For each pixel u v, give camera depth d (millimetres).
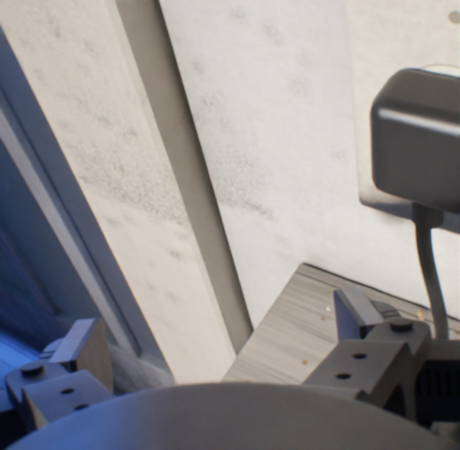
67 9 314
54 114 394
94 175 422
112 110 356
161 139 356
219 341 507
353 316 162
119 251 488
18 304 1237
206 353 541
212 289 455
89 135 389
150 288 507
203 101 350
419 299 371
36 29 340
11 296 1223
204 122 362
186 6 306
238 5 289
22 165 775
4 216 984
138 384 1179
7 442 142
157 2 320
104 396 117
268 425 55
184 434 54
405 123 197
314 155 332
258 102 327
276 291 456
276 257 423
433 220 229
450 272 340
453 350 144
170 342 570
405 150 204
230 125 352
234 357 520
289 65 298
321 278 396
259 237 417
